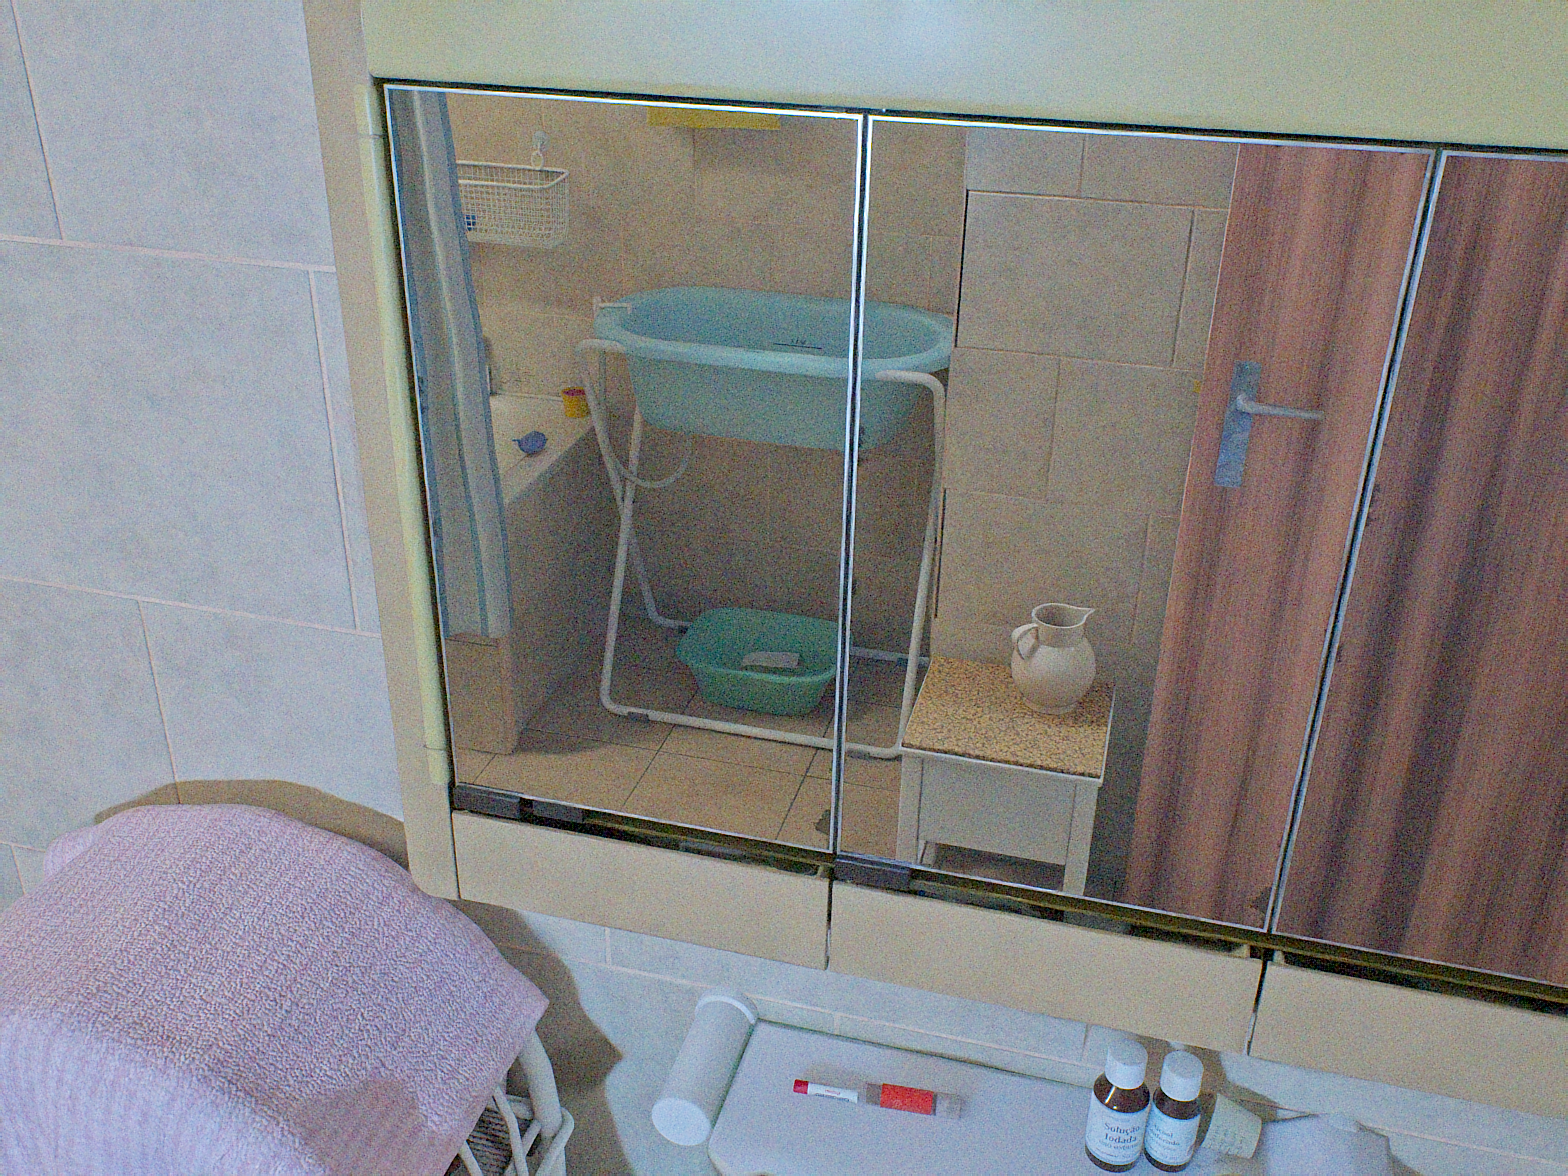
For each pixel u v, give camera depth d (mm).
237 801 1128
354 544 989
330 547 996
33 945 944
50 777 1172
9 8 882
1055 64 600
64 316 970
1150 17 583
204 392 967
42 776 1174
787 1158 963
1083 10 588
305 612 1027
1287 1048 790
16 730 1158
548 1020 1143
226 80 864
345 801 1097
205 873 994
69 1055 857
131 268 940
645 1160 1184
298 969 947
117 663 1097
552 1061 1162
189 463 996
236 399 963
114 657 1095
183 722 1106
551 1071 1089
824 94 630
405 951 1000
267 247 906
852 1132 983
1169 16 581
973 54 606
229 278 924
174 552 1035
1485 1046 756
